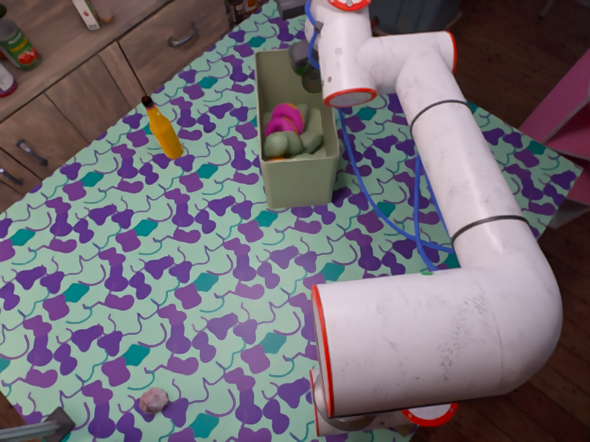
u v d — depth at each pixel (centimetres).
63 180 107.5
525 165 110.0
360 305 31.3
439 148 44.2
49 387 87.0
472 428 153.9
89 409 85.3
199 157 110.5
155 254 99.2
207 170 108.9
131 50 123.7
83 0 105.7
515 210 38.4
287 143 95.7
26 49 103.6
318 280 96.8
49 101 112.5
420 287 32.6
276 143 94.2
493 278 33.1
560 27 239.7
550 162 110.4
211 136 113.3
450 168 42.4
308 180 91.2
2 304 94.1
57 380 87.6
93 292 95.4
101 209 104.1
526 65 227.6
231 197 105.6
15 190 122.2
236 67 123.6
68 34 113.6
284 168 85.0
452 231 41.1
